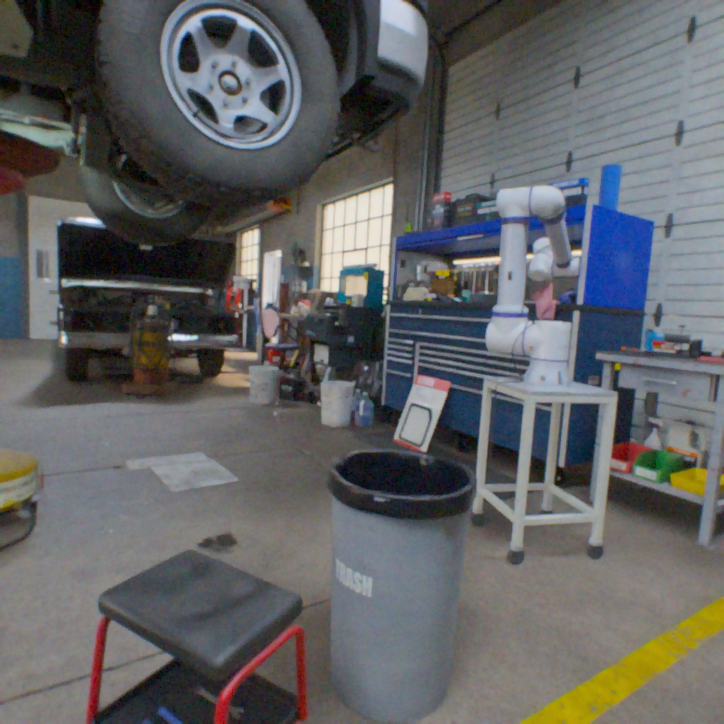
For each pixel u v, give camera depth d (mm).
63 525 2145
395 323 4203
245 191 1623
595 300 2778
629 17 3505
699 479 2596
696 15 3134
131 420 4044
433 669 1222
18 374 5966
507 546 2184
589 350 2802
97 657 1040
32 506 2227
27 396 4743
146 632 945
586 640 1567
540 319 2816
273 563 1928
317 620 1591
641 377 2502
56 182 10450
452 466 1404
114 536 2072
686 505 2817
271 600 1033
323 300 6559
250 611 992
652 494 2970
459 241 3607
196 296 6880
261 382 4988
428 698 1228
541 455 2926
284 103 1685
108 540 2035
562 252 2357
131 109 1415
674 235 3256
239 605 1009
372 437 3907
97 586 1709
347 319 4791
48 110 2057
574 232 2989
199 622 949
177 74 1488
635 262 2955
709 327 3083
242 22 1571
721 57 3018
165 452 3249
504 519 2476
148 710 1102
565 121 3955
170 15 1454
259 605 1013
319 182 7866
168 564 1150
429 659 1208
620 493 2956
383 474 1491
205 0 1501
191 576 1106
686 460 2706
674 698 1343
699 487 2351
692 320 3166
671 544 2298
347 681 1245
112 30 1366
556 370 2091
